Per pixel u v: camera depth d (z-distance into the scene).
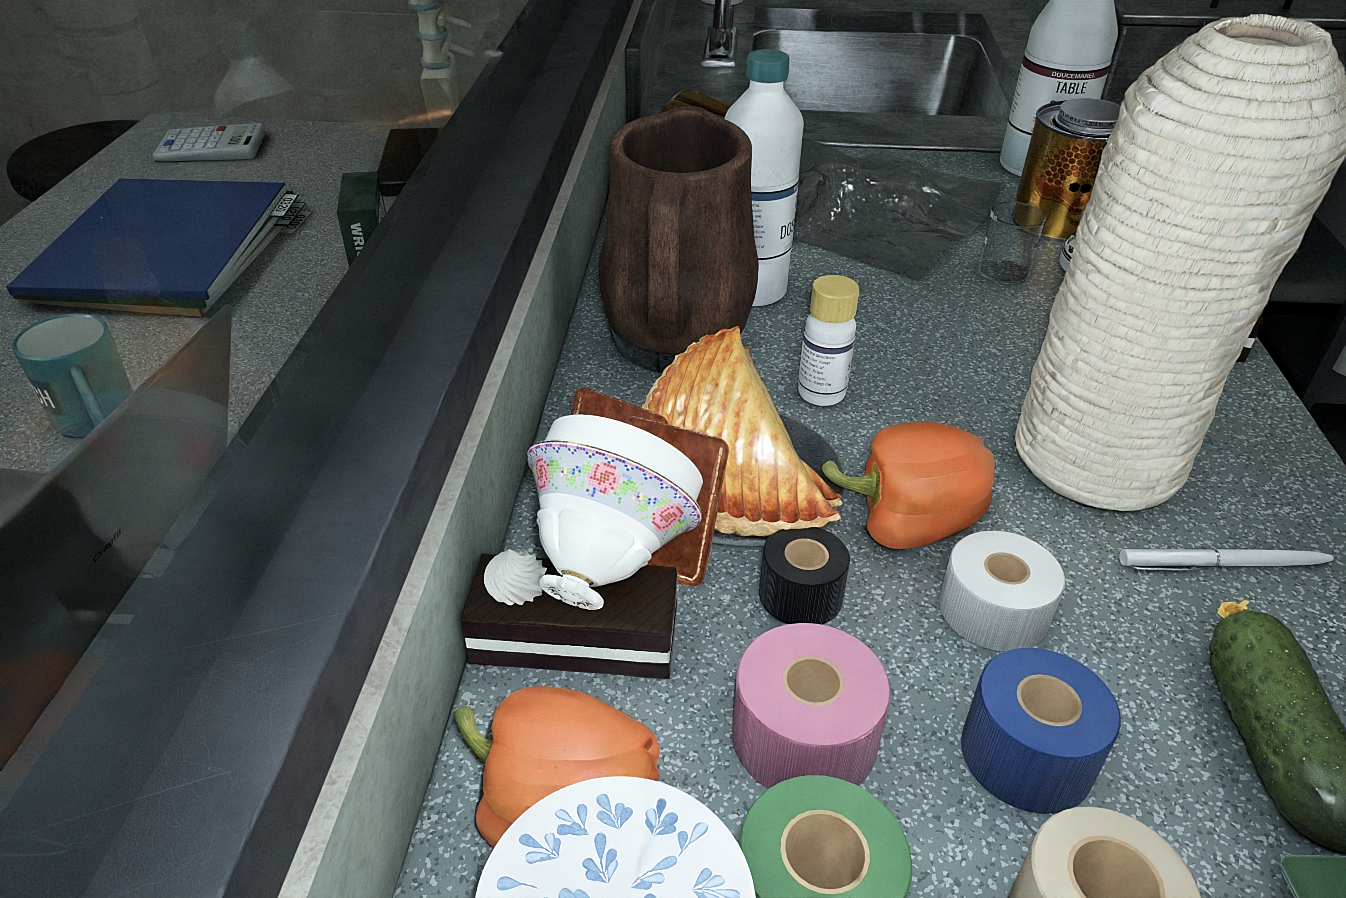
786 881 0.416
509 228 0.704
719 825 0.380
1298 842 0.509
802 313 0.896
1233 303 0.585
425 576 0.506
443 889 0.484
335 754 0.425
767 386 0.809
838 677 0.523
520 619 0.561
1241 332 0.607
